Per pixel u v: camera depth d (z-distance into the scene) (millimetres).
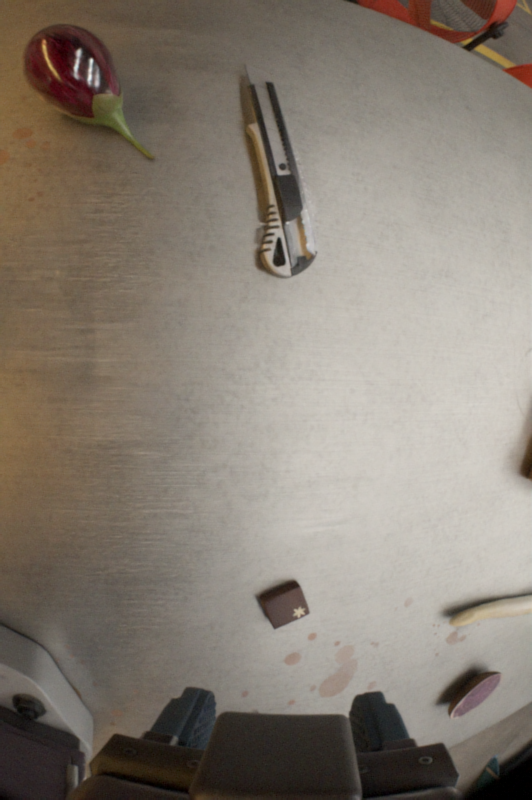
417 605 330
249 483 291
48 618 264
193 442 282
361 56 298
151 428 276
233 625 294
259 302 287
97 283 265
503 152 334
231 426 287
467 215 323
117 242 266
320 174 293
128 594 276
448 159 318
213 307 281
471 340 326
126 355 271
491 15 773
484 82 330
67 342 262
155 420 276
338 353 300
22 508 259
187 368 279
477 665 362
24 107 245
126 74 259
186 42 266
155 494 278
